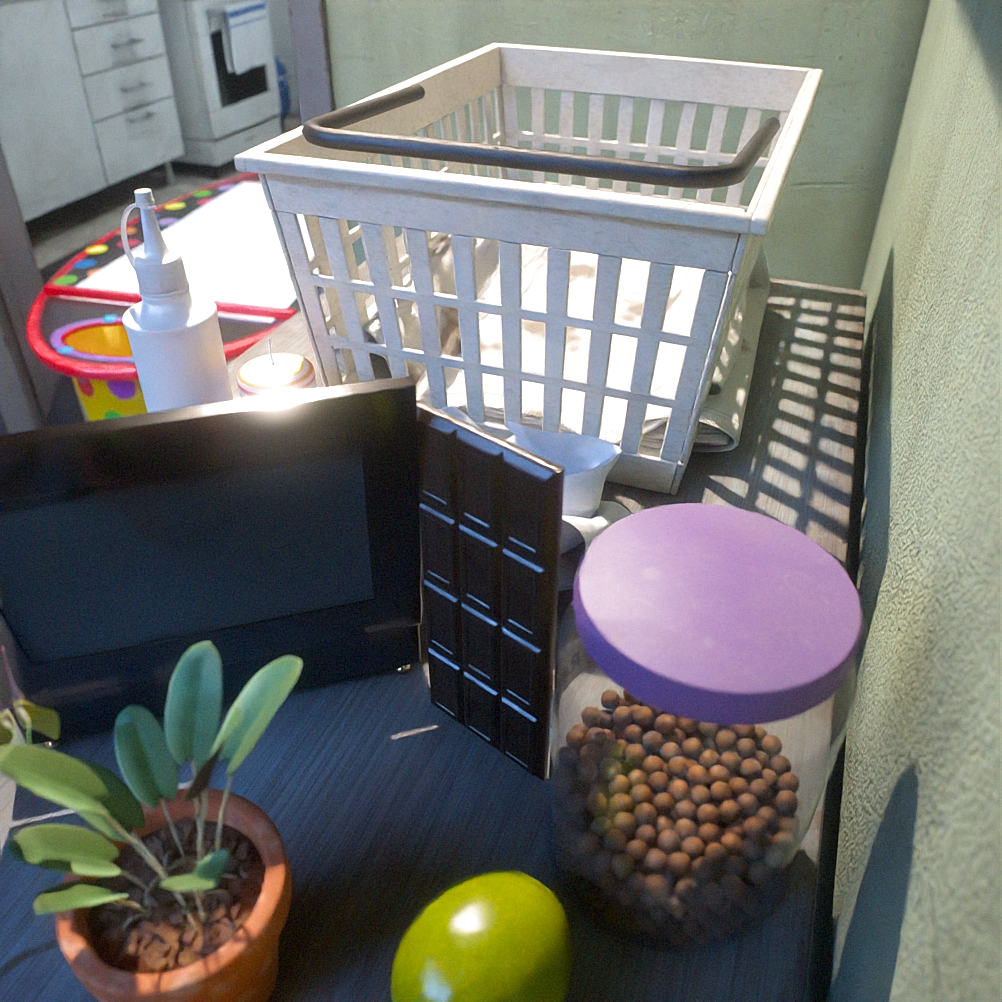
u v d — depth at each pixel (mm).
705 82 792
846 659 270
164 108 3521
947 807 239
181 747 282
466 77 779
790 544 310
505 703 389
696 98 801
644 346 518
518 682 375
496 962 278
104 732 423
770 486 595
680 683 260
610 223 475
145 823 311
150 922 283
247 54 3652
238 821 313
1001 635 226
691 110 808
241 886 295
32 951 335
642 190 858
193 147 3735
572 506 482
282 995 325
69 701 396
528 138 871
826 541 548
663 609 283
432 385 596
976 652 246
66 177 3136
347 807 392
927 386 437
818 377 721
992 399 293
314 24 1217
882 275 856
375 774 406
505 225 498
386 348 588
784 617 280
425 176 488
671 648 269
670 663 264
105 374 1443
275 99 4005
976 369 329
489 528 339
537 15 1122
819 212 1138
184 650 385
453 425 330
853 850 358
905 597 373
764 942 343
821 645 271
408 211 514
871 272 1023
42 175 3035
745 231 443
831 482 600
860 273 1163
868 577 499
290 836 380
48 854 261
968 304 372
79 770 247
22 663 360
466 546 356
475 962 277
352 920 350
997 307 315
